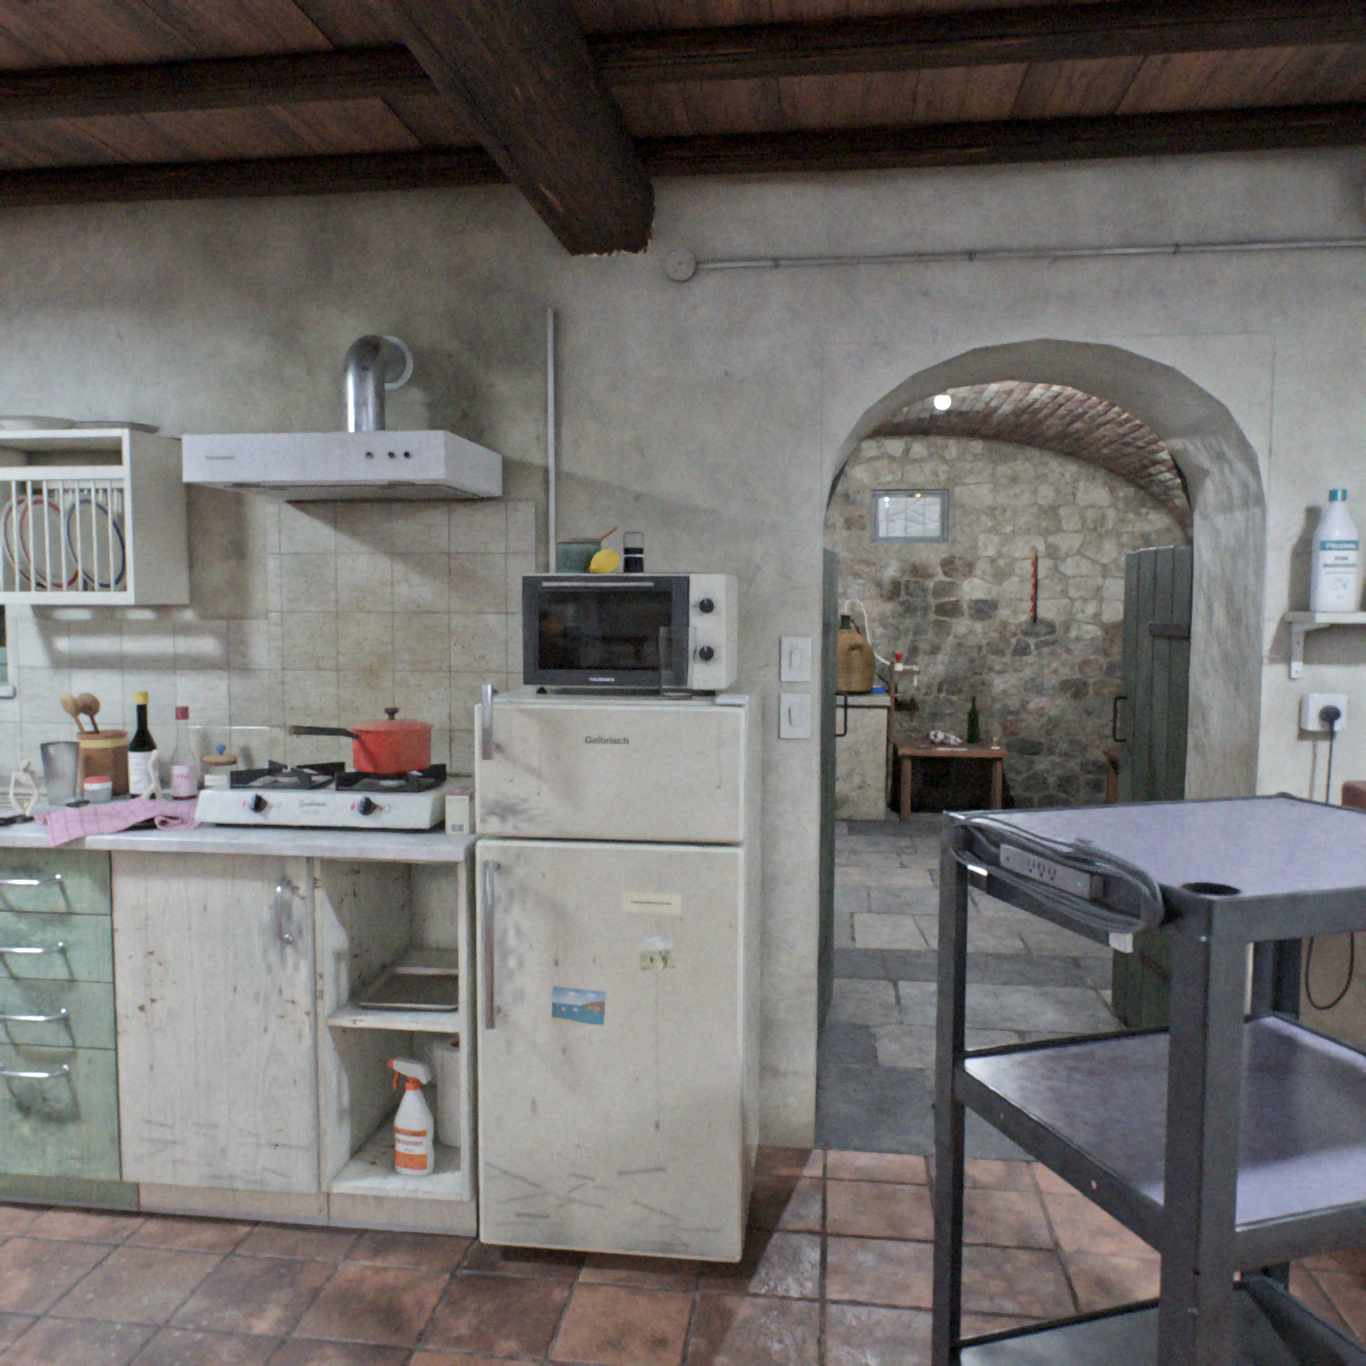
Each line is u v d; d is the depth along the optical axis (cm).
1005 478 755.5
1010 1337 190.6
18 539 295.5
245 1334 222.6
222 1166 255.9
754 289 283.8
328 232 296.6
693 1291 236.7
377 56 227.3
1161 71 237.1
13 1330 223.1
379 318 296.5
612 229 267.3
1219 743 302.8
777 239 282.2
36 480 309.2
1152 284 271.7
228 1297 233.8
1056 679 760.9
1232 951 129.5
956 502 761.1
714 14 214.3
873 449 765.1
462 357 294.5
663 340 287.6
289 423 301.7
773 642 289.2
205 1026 253.9
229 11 213.7
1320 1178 146.3
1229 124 255.1
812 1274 242.2
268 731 307.5
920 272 278.4
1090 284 273.6
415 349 295.9
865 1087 334.3
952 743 751.3
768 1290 236.5
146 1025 255.8
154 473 291.8
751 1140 266.3
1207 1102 129.9
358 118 261.3
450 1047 273.9
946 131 263.4
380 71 227.4
